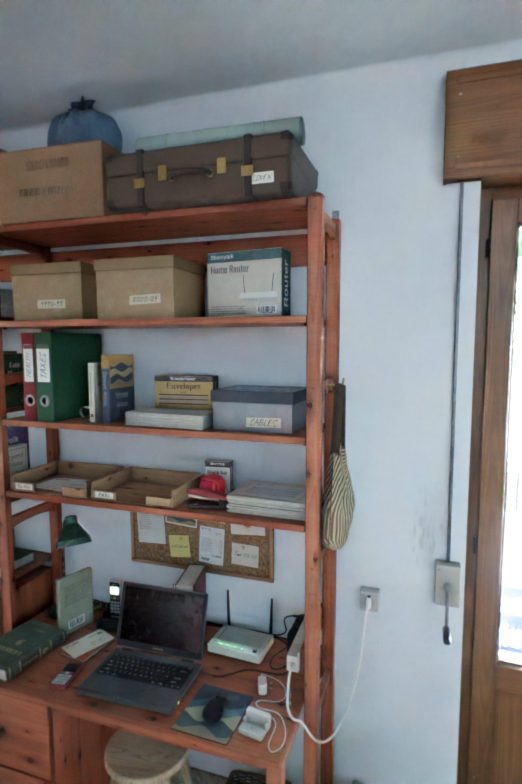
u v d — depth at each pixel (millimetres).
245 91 1764
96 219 1645
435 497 1691
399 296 1666
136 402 2026
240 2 1319
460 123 1507
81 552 2186
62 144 1724
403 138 1616
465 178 1523
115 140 1749
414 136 1605
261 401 1562
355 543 1794
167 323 1599
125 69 1641
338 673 1861
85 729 1775
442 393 1652
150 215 1582
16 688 1614
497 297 1641
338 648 1852
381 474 1741
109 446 2088
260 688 1578
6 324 1804
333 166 1694
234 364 1876
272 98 1737
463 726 1823
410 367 1677
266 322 1494
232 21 1397
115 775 1639
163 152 1489
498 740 1798
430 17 1381
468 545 1758
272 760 1334
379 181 1652
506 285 1629
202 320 1559
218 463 1814
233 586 1966
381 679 1811
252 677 1666
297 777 1956
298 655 1545
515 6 1336
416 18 1385
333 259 1677
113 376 1778
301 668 1562
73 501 1784
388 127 1628
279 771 1361
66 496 1810
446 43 1500
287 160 1379
